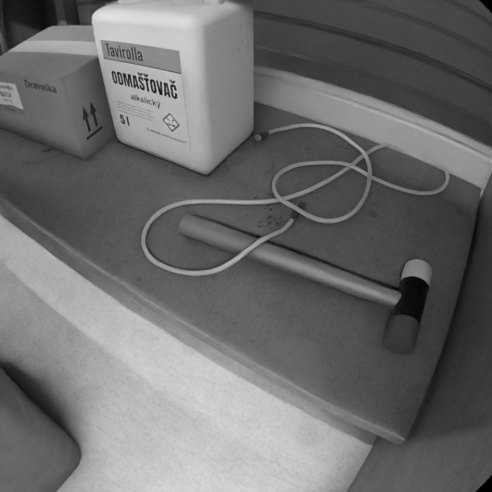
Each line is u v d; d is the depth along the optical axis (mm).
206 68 435
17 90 563
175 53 421
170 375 576
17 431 321
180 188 546
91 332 624
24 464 346
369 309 414
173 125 510
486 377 212
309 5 557
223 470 481
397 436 321
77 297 669
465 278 444
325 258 461
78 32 625
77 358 593
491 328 253
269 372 373
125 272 455
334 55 601
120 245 482
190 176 561
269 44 654
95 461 483
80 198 540
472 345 285
